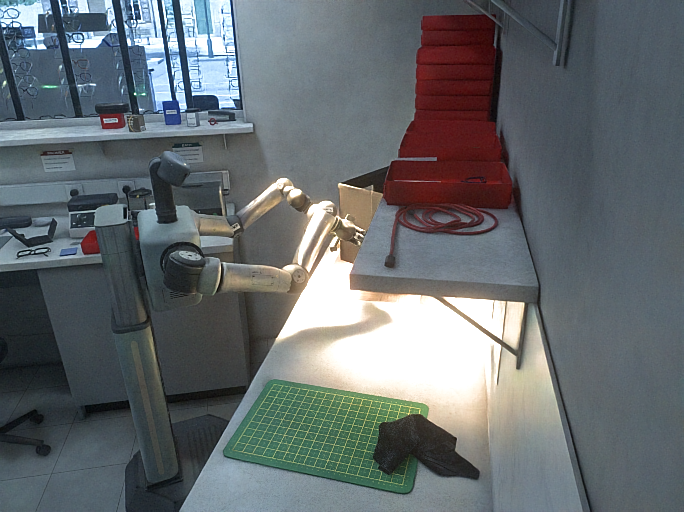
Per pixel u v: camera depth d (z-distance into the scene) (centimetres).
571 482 49.4
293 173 296.4
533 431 70.4
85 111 598.7
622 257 41.4
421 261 84.2
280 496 115.5
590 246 50.8
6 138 258.1
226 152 285.8
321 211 184.7
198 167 286.4
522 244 89.3
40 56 569.9
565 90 67.0
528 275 78.9
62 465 244.2
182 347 262.3
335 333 173.7
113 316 179.6
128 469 213.8
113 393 266.0
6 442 247.3
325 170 298.8
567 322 58.4
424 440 127.5
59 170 275.0
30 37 759.1
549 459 59.5
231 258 248.1
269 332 334.1
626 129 42.3
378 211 105.7
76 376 258.8
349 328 176.2
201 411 275.4
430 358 160.0
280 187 222.5
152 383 183.3
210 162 286.5
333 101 284.6
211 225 213.6
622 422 39.1
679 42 33.1
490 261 83.6
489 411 132.1
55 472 240.6
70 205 251.7
